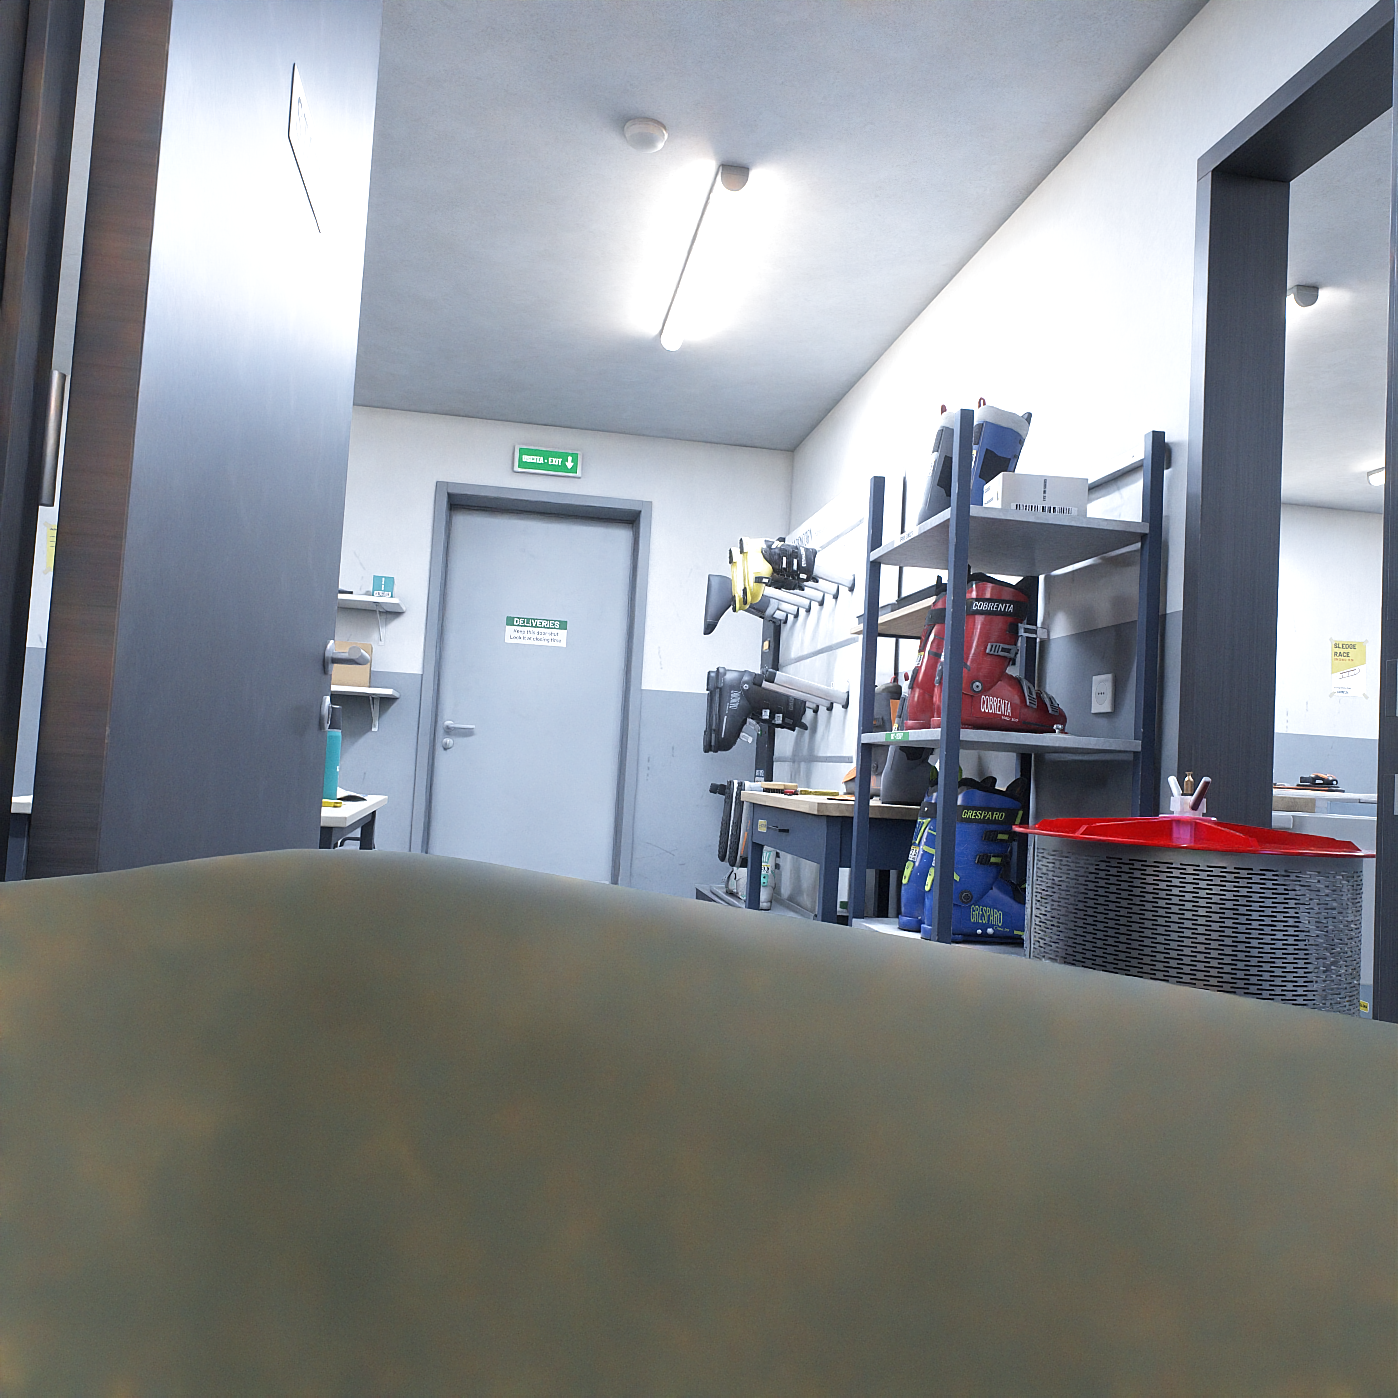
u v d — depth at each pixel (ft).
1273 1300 0.554
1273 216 7.191
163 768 2.869
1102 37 7.755
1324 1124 0.589
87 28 8.296
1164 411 7.545
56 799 2.419
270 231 3.661
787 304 12.471
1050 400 9.224
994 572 9.013
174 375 2.739
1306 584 19.626
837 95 8.589
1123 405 8.075
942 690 7.158
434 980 1.078
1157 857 3.728
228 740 3.555
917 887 8.101
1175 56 7.699
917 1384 0.652
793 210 10.381
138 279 2.497
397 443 17.130
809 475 17.015
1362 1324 0.528
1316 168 9.205
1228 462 7.056
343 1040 1.128
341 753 16.780
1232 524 7.040
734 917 0.965
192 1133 1.174
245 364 3.445
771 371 14.584
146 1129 1.188
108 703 2.447
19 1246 1.139
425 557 17.121
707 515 17.888
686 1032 0.863
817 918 9.053
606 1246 0.832
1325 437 15.947
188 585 2.984
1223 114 7.103
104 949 1.275
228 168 3.101
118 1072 1.217
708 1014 0.863
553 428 17.540
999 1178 0.663
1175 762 7.151
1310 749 19.488
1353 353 12.928
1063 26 7.666
